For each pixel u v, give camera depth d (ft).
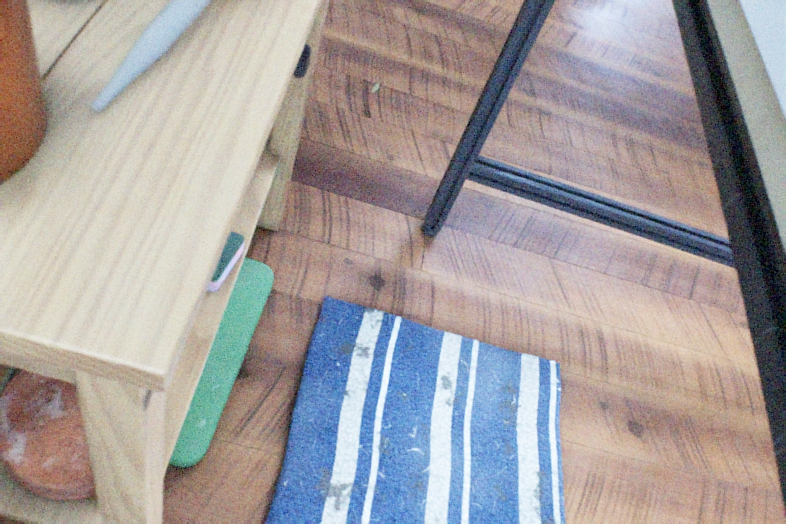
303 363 3.859
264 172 3.782
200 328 3.076
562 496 3.744
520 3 7.248
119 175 1.389
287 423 3.613
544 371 4.252
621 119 6.381
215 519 3.217
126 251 1.282
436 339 4.172
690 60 1.382
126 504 1.883
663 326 4.844
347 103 5.407
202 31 1.753
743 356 4.883
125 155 1.426
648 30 7.715
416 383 3.958
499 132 5.729
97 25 1.656
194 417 3.399
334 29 5.989
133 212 1.342
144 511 1.910
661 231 4.370
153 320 1.210
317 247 4.410
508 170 4.304
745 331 5.053
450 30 6.517
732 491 4.129
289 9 1.922
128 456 1.617
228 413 3.558
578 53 6.929
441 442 3.769
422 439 3.748
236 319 3.809
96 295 1.209
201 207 1.397
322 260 4.355
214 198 1.421
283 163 3.934
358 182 4.890
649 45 7.489
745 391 4.674
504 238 4.951
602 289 4.904
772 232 0.955
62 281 1.207
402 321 4.185
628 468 4.029
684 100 6.947
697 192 5.990
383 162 5.097
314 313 4.088
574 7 7.548
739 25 1.152
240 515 3.260
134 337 1.180
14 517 2.419
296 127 3.721
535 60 6.610
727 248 4.419
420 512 3.491
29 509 2.426
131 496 1.827
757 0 1.075
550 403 4.114
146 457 1.632
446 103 5.774
